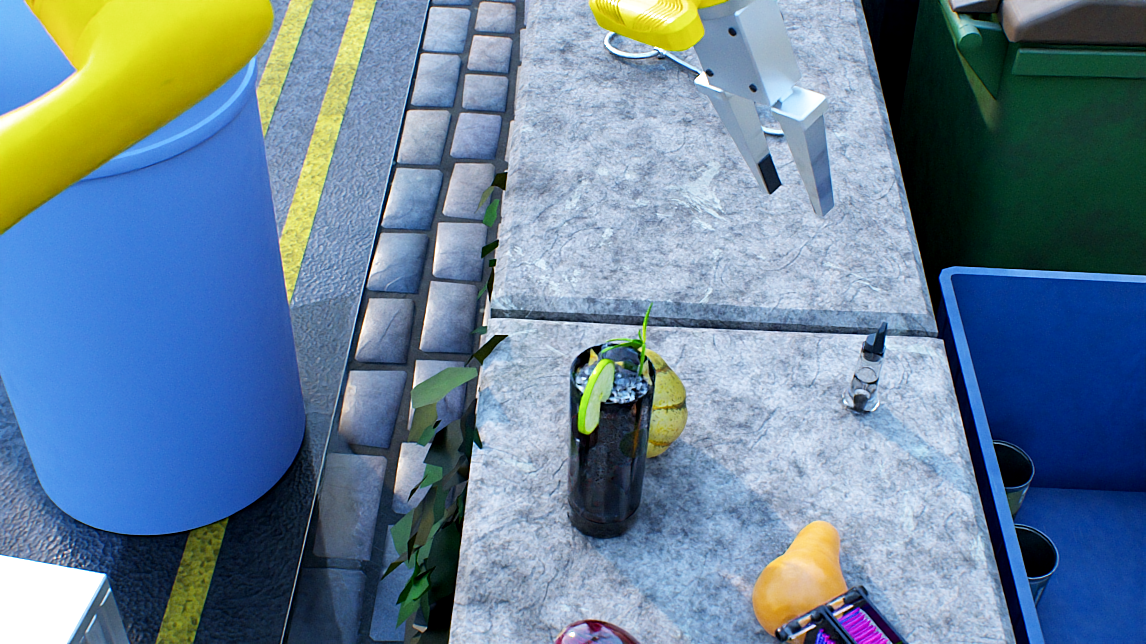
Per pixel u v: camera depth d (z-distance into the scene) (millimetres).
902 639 844
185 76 612
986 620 1010
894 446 1135
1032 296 1465
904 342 1231
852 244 1329
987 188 1755
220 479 2167
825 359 1211
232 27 610
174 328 1927
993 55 1633
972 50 1608
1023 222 1781
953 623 1006
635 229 1332
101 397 1973
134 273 1835
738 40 870
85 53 599
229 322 1997
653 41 828
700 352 1211
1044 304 1472
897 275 1297
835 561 984
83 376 1944
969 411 1334
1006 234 1796
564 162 1407
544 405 1150
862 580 1030
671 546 1044
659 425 1052
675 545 1045
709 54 912
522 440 1120
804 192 1389
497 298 1256
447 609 1132
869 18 2476
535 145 1426
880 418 1159
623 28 845
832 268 1301
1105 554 1599
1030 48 1582
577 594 1009
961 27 1607
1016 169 1717
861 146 1454
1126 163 1715
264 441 2204
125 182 1739
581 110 1480
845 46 1606
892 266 1306
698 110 1491
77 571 974
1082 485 1667
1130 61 1593
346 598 2127
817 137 922
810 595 941
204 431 2083
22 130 594
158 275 1856
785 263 1304
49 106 594
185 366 1982
